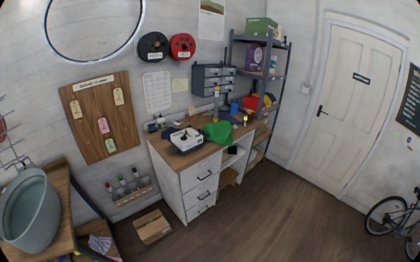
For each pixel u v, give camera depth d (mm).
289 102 1625
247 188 1632
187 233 1111
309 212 1247
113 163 902
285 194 1522
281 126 1813
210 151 852
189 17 847
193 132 854
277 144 1940
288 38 1330
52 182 456
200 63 1110
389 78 590
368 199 944
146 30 705
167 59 902
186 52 873
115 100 733
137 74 803
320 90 1279
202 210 1206
